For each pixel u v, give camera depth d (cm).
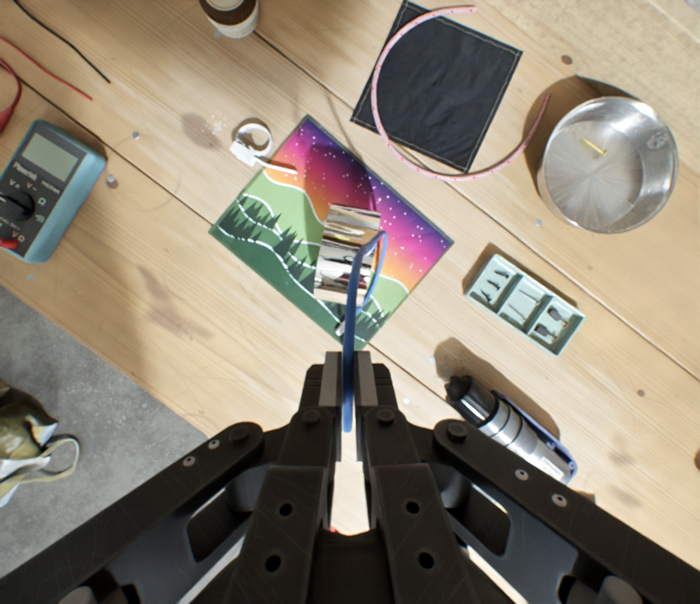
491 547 7.7
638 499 41.3
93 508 131.4
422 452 8.6
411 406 40.4
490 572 41.3
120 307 39.5
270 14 38.5
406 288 39.7
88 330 39.5
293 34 38.6
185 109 38.8
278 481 6.6
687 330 40.6
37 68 38.4
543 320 40.0
